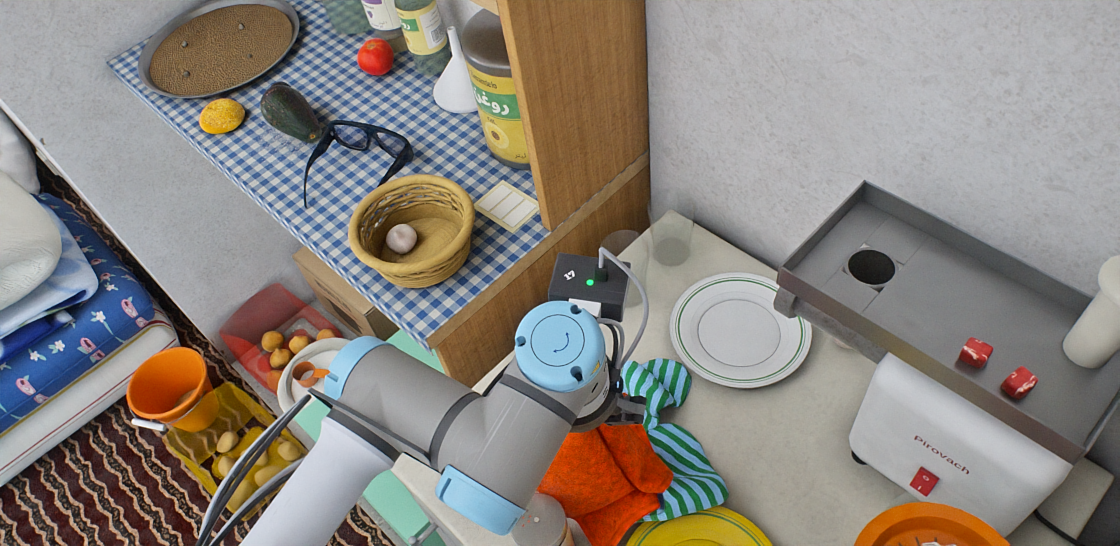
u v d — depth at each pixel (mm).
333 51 1473
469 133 1300
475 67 1104
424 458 568
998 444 763
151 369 2035
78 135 1575
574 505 914
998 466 769
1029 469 748
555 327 549
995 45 725
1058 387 732
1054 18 671
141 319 2062
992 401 713
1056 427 710
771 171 1065
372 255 1109
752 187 1116
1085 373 737
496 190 1214
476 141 1287
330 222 1215
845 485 966
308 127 1299
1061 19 667
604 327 1140
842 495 960
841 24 833
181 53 1513
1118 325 684
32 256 1820
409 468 1044
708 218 1245
